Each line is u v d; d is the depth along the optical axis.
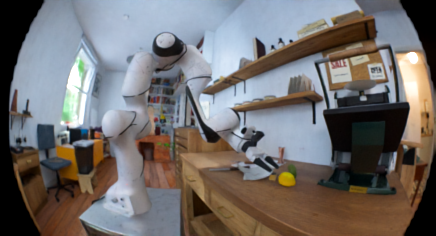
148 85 0.438
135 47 2.228
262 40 1.069
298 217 0.213
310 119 0.704
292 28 0.773
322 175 0.440
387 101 0.192
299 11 0.682
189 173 0.828
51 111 0.756
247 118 1.234
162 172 2.599
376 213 0.088
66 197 0.599
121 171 0.355
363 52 0.200
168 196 0.537
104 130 0.294
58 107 0.950
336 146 0.285
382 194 0.127
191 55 0.466
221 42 1.784
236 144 0.543
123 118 0.332
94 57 1.981
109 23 1.269
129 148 0.364
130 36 1.820
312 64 0.677
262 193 0.364
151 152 3.537
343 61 0.476
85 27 1.032
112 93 3.129
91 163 1.217
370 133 0.155
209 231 0.759
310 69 0.694
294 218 0.213
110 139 0.310
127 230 0.240
